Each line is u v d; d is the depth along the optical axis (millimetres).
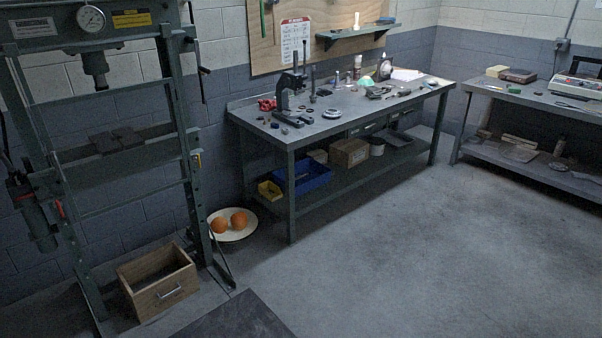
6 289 2341
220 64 2683
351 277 2561
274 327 2219
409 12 3816
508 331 2190
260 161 3294
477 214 3163
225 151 3009
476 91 3387
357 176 3256
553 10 3337
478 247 2811
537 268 2621
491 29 3789
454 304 2359
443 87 3321
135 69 2325
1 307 2364
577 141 3524
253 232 2820
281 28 2874
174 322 2261
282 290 2468
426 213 3181
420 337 2160
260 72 2908
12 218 2208
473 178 3664
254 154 3218
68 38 1589
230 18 2597
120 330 2217
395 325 2230
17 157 2104
